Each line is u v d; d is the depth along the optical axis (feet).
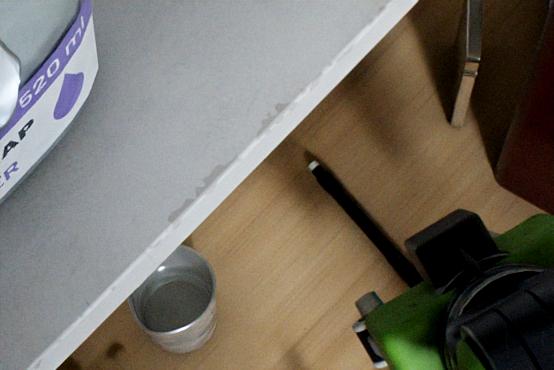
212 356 2.804
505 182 2.775
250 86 1.295
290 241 2.860
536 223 1.895
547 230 1.815
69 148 1.310
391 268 2.794
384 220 2.834
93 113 1.318
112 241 1.266
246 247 2.875
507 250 1.846
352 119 2.931
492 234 2.298
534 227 1.879
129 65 1.329
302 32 1.305
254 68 1.301
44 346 1.242
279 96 1.285
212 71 1.309
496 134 2.852
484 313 1.553
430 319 1.811
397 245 2.809
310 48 1.297
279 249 2.858
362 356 2.739
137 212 1.272
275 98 1.285
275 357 2.776
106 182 1.289
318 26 1.304
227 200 2.922
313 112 2.956
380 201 2.851
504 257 1.816
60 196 1.293
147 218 1.267
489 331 1.496
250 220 2.895
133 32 1.342
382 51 2.975
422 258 1.868
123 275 1.253
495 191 2.807
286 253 2.852
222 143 1.280
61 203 1.290
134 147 1.296
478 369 1.484
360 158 2.895
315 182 2.896
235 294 2.842
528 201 2.781
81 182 1.294
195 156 1.280
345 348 2.753
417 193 2.841
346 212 2.831
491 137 2.852
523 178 2.705
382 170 2.875
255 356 2.785
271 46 1.306
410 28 2.982
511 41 2.921
